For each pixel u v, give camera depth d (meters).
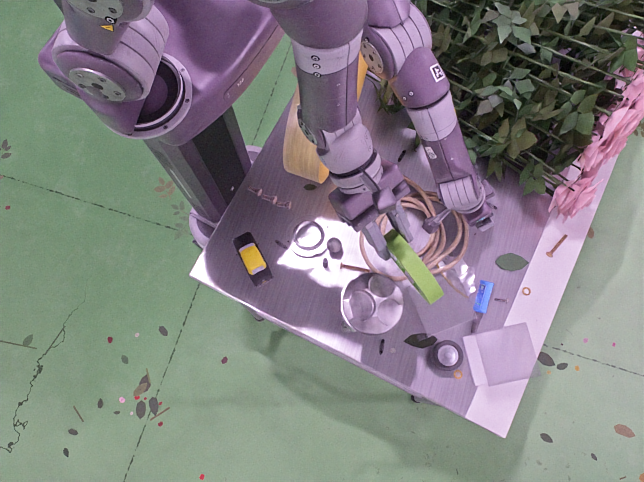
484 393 1.059
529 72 1.096
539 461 1.822
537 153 1.165
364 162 0.667
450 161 0.852
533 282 1.114
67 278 1.989
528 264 1.126
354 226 0.707
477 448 1.833
